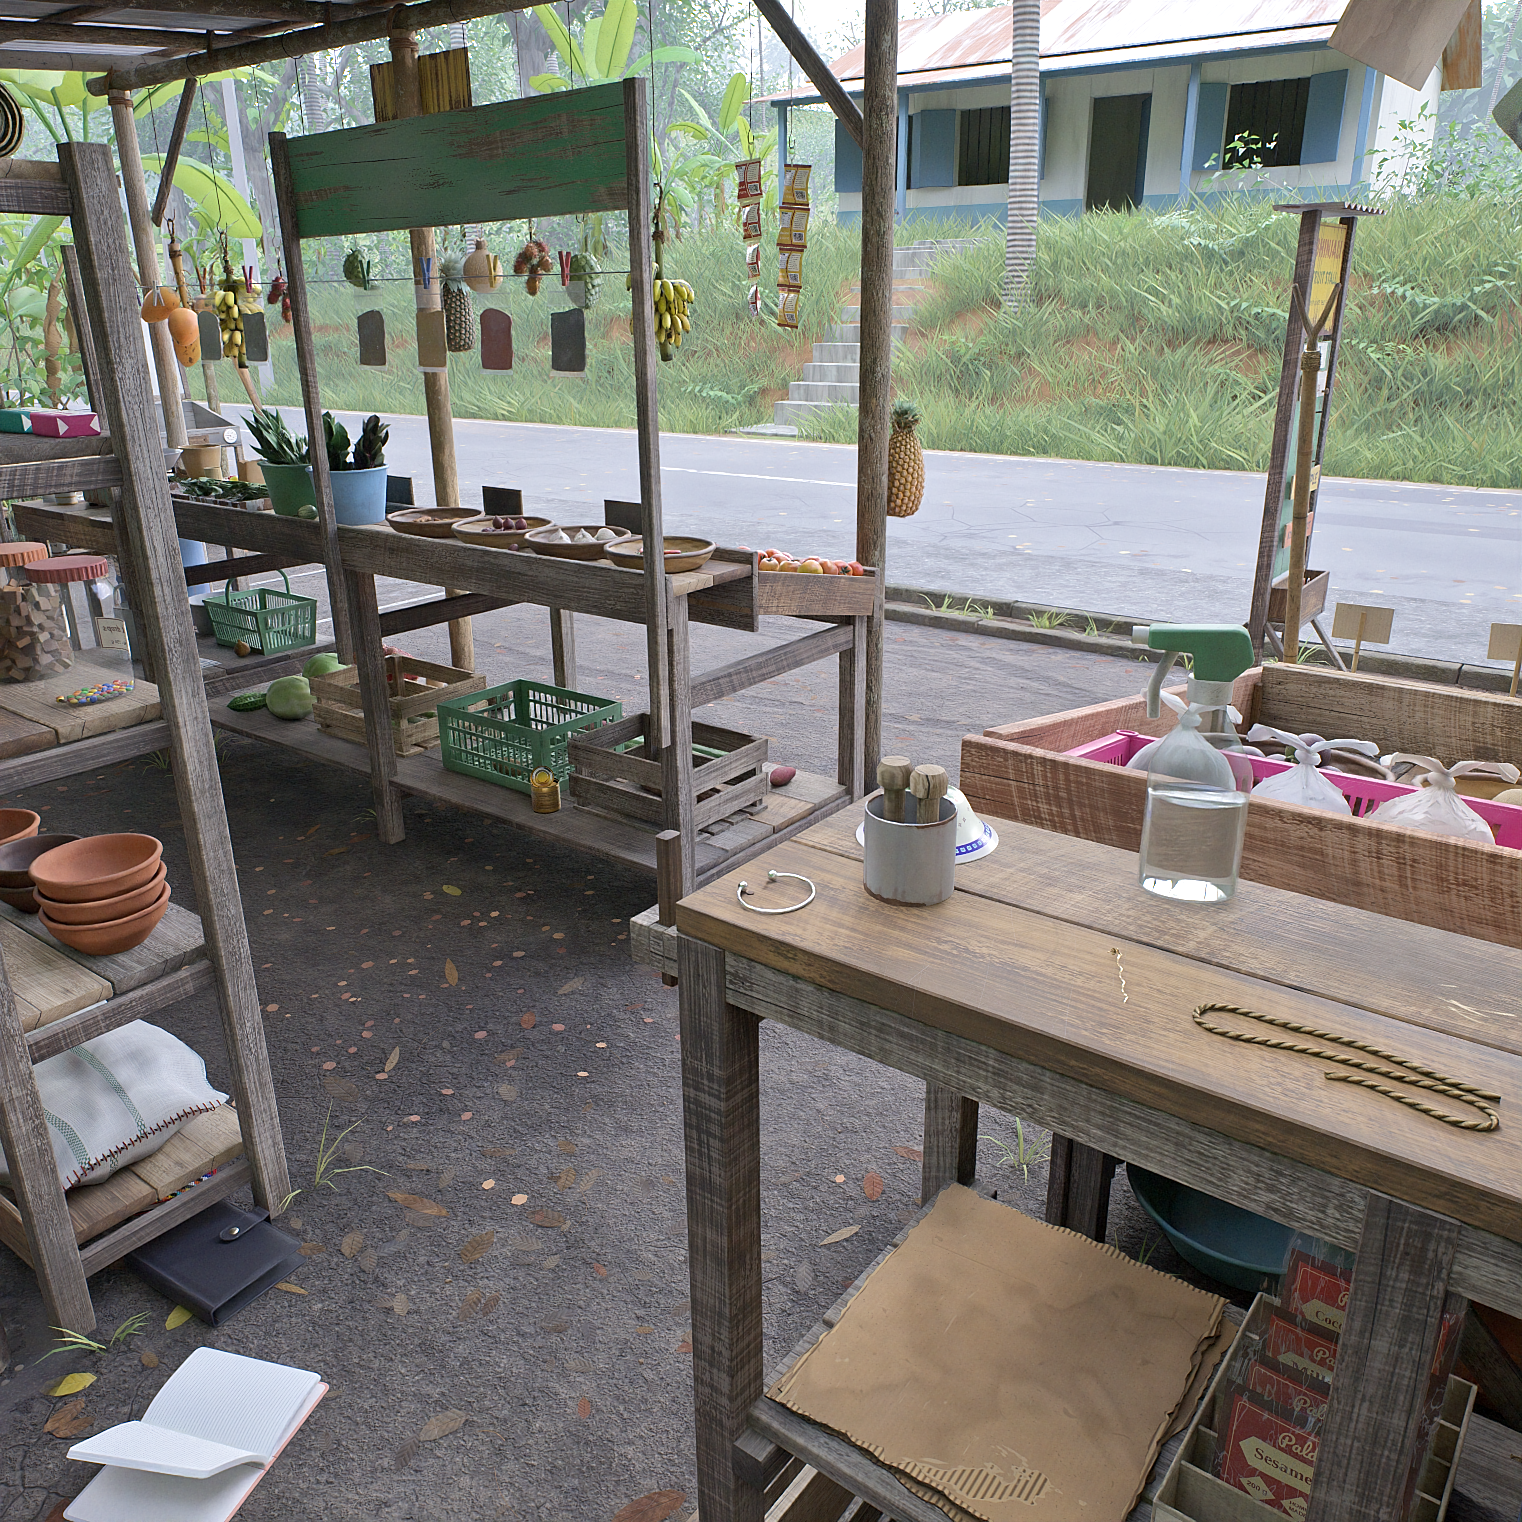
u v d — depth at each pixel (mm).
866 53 2914
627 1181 2205
